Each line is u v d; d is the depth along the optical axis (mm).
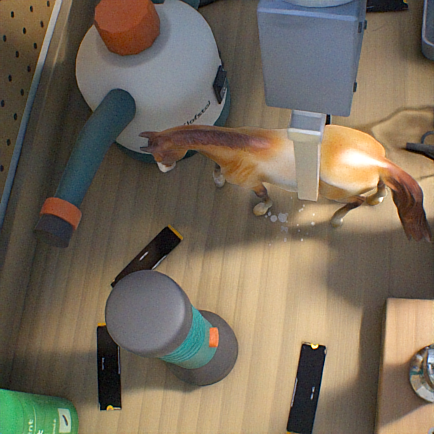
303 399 492
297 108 349
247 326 523
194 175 580
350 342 502
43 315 560
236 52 619
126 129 523
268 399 499
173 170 586
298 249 538
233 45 623
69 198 434
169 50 486
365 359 495
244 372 510
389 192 540
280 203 555
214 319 493
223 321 502
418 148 539
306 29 293
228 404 503
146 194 583
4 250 534
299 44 303
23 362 548
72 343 546
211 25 637
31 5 526
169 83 490
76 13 633
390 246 523
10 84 505
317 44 299
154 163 586
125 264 563
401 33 593
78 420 517
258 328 521
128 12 461
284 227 547
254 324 522
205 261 550
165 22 492
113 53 490
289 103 347
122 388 524
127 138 545
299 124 353
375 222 533
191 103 509
